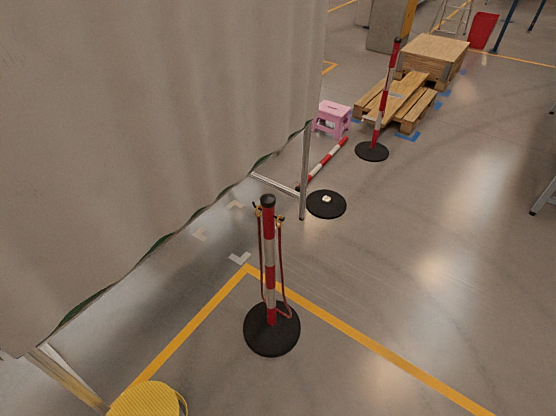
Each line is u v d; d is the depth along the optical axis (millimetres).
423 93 3435
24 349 814
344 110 2943
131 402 1227
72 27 630
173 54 837
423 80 3516
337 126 2936
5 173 634
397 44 2240
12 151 627
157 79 827
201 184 1139
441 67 3623
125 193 891
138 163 894
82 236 823
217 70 990
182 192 1074
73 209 772
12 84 582
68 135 699
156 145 900
